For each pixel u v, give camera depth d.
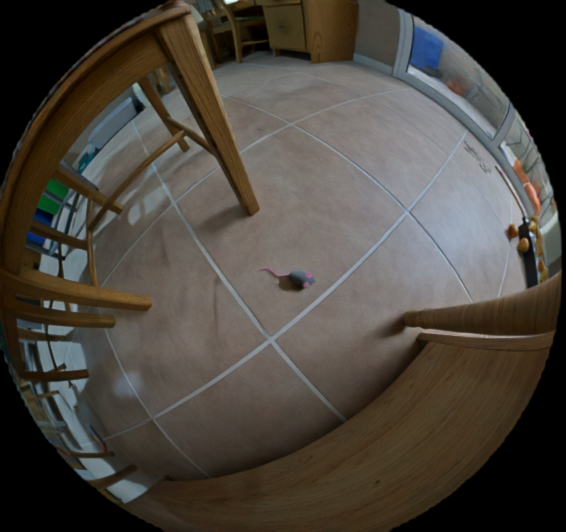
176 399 0.353
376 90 0.562
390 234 0.391
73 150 0.678
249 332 0.378
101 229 0.524
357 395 0.317
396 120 0.490
